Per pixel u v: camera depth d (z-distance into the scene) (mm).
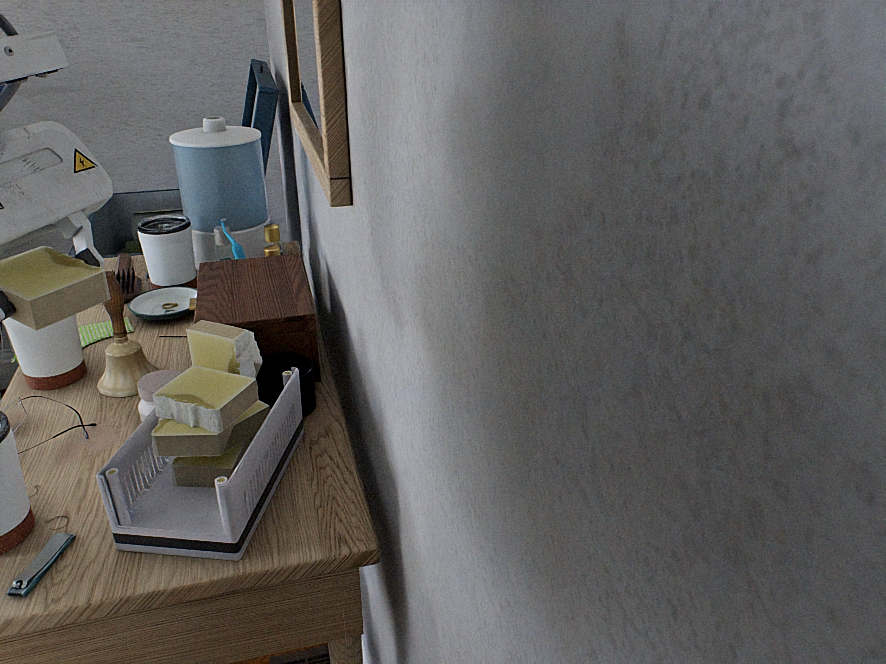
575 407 250
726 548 172
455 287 388
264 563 679
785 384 146
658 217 184
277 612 725
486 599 402
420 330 491
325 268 1163
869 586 130
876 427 125
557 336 258
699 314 172
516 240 288
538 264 268
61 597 643
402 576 718
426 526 556
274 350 934
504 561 358
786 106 136
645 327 197
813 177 132
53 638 668
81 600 640
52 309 537
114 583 658
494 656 400
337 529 720
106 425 887
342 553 691
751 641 167
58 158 593
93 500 761
